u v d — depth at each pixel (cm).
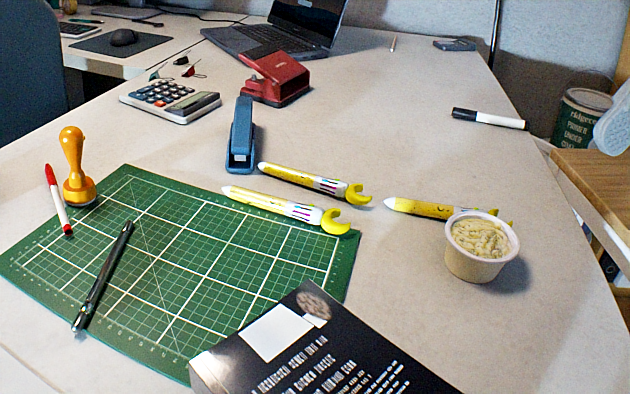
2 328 25.2
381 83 80.3
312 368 19.6
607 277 81.7
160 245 36.3
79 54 95.6
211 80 81.3
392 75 84.9
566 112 89.3
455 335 24.8
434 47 107.2
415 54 100.4
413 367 18.7
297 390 18.3
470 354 22.8
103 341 25.4
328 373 19.2
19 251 33.5
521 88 112.6
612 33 96.1
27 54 66.2
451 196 43.0
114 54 95.4
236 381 19.3
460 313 26.8
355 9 130.8
